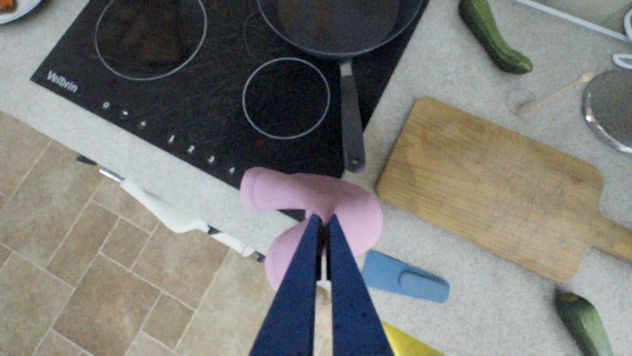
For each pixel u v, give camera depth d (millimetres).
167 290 1246
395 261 372
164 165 415
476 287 365
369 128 415
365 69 429
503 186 373
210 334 1203
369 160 405
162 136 418
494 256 372
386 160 405
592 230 358
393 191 377
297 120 416
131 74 442
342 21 442
